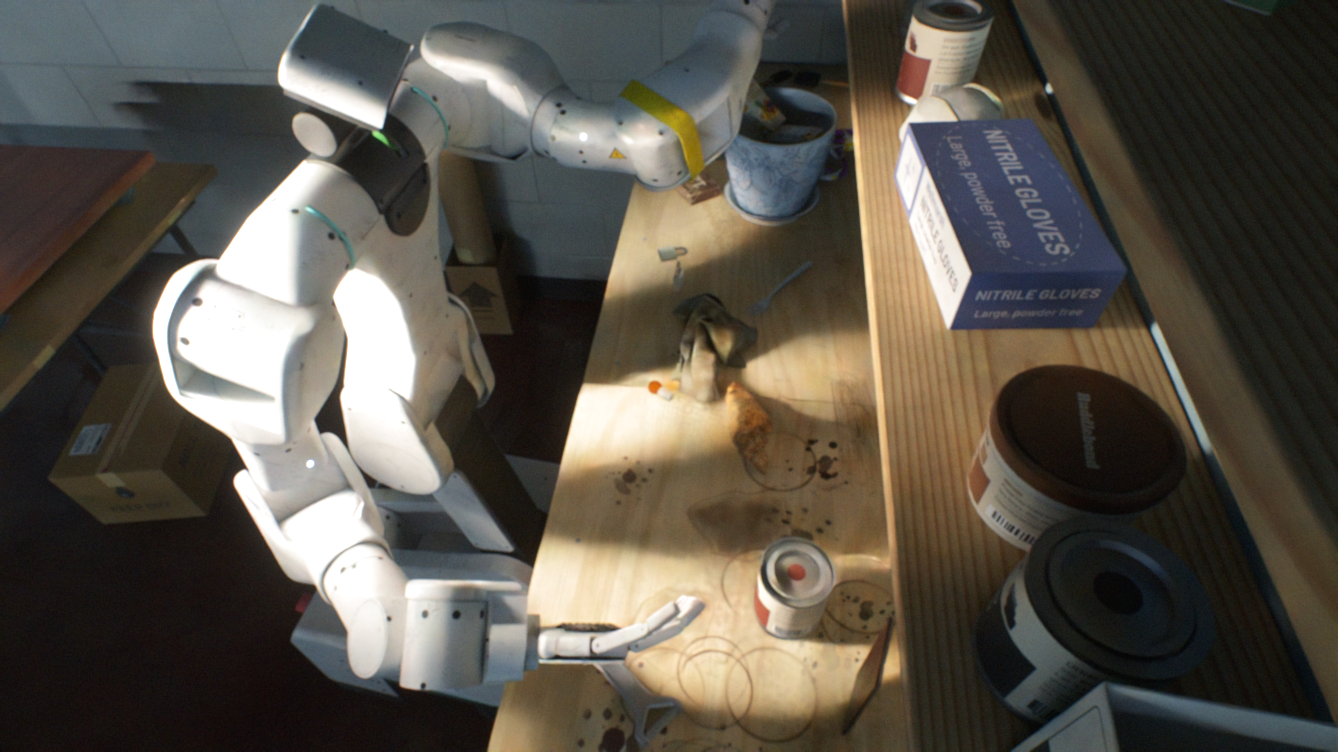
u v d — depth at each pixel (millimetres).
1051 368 487
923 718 424
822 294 1276
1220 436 177
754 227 1407
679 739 813
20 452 2241
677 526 988
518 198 2289
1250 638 447
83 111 2265
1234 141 235
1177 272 200
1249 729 312
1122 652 348
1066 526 394
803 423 1093
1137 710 321
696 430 1093
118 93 2196
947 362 603
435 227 919
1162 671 343
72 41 2083
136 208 1673
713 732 816
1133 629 359
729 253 1359
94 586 1935
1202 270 196
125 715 1713
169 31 2017
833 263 1328
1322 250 199
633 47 1871
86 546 2015
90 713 1720
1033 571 378
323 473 882
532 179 2227
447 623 658
